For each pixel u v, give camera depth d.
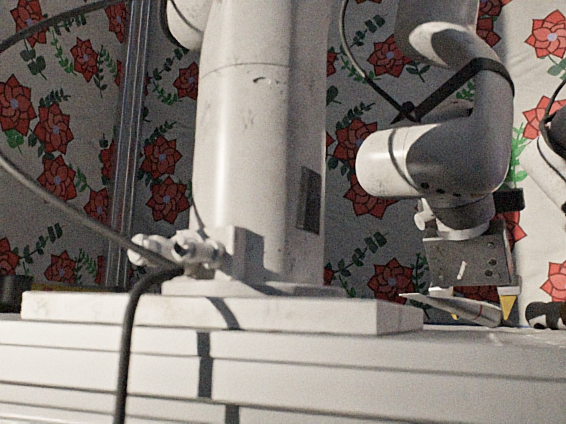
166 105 1.180
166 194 1.135
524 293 0.874
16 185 0.909
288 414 0.256
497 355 0.222
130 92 1.170
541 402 0.214
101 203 1.113
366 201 0.990
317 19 0.397
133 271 1.124
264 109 0.364
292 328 0.266
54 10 1.008
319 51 0.397
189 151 1.137
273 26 0.377
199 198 0.372
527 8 0.963
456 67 0.578
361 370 0.239
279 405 0.249
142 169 1.168
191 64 1.180
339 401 0.240
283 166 0.360
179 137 1.153
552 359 0.215
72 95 1.045
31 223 0.936
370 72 1.038
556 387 0.214
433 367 0.229
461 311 0.643
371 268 0.963
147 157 1.170
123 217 1.114
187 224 1.104
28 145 0.937
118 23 1.190
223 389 0.259
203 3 0.446
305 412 0.254
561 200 0.746
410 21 0.567
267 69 0.370
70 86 1.040
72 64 1.048
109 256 1.107
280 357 0.252
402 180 0.528
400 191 0.539
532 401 0.215
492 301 0.887
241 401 0.255
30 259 0.931
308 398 0.245
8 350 0.305
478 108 0.488
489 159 0.482
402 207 0.966
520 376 0.218
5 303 0.572
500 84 0.503
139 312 0.296
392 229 0.964
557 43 0.934
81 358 0.288
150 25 1.236
